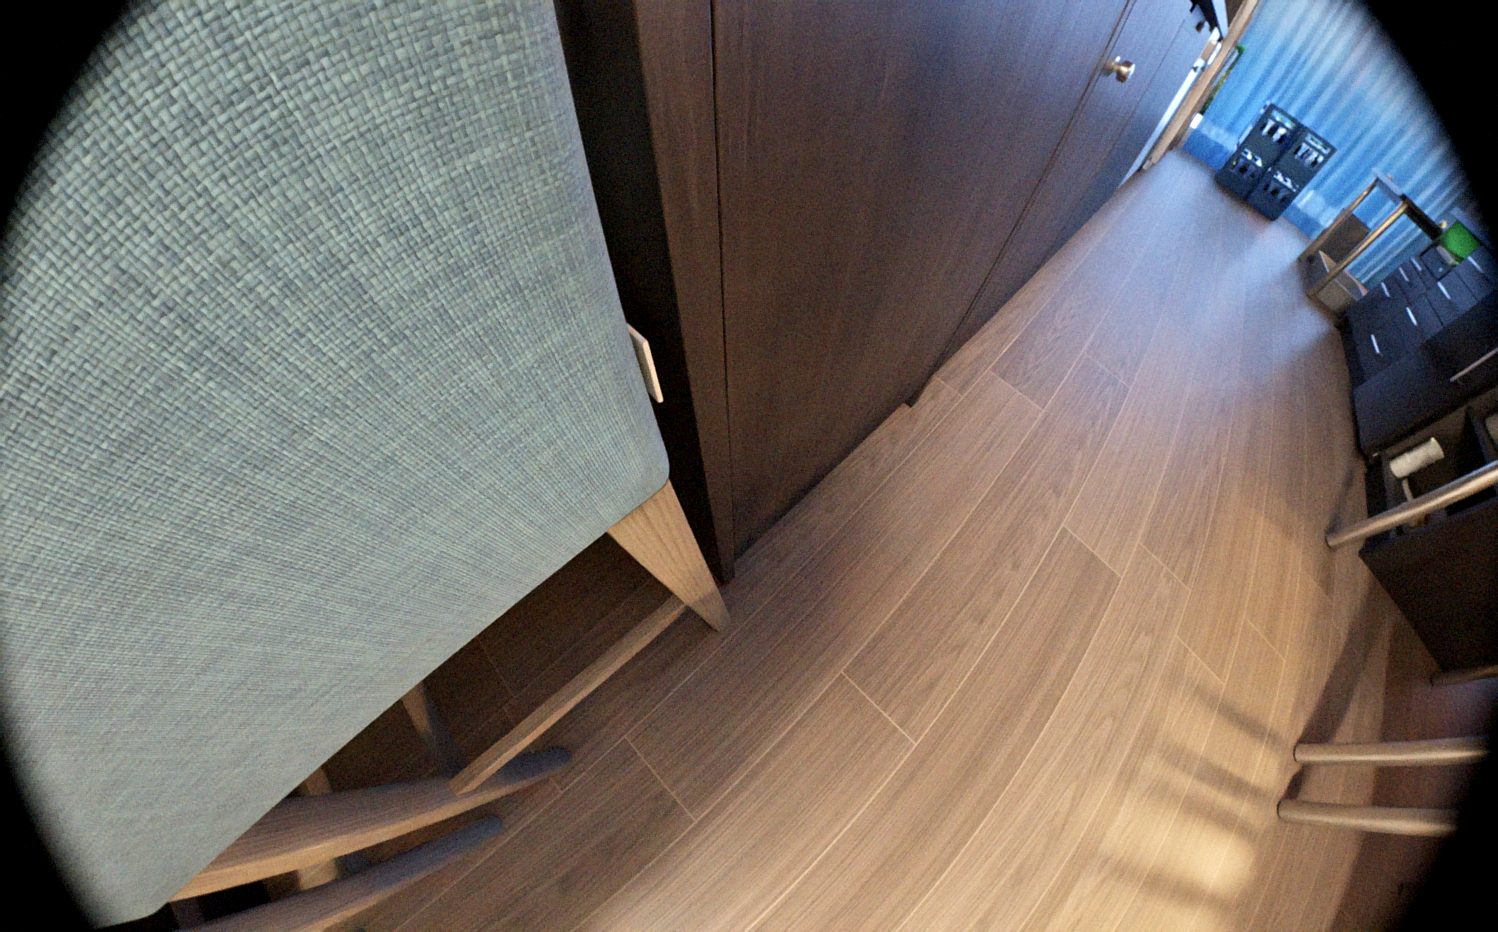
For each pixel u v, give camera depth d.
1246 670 0.639
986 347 1.028
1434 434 0.623
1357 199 1.171
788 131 0.144
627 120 0.111
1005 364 1.002
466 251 0.057
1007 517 0.806
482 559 0.120
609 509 0.158
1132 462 0.874
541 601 0.721
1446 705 0.495
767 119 0.133
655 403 0.299
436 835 0.533
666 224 0.138
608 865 0.535
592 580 0.741
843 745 0.623
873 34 0.130
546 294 0.075
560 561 0.158
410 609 0.108
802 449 0.489
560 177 0.060
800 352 0.300
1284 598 0.705
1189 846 0.500
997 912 0.492
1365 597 0.687
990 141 0.269
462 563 0.114
